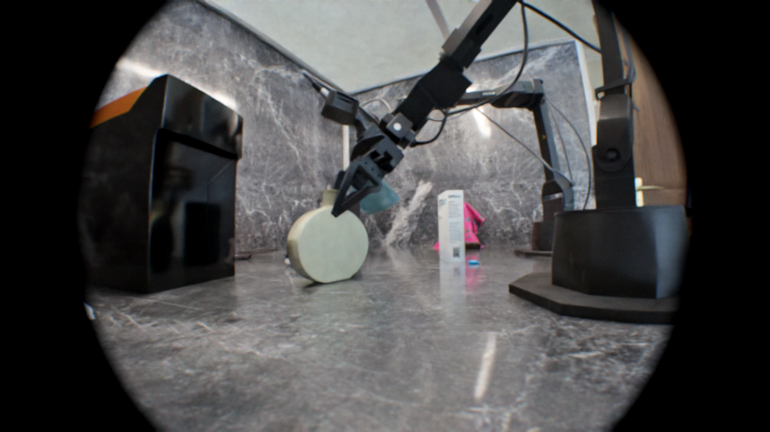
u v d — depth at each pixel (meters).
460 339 0.161
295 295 0.287
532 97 0.652
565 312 0.190
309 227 0.337
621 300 0.184
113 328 0.160
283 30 2.483
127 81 0.580
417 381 0.116
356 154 0.436
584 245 0.217
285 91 1.100
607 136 0.210
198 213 0.350
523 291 0.247
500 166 1.118
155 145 0.281
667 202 1.174
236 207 0.893
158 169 0.287
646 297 0.180
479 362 0.131
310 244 0.337
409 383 0.114
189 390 0.102
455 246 0.559
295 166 1.145
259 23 2.350
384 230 1.363
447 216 0.561
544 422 0.082
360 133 0.411
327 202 0.372
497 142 1.125
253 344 0.156
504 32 2.547
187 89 0.308
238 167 0.903
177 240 0.314
